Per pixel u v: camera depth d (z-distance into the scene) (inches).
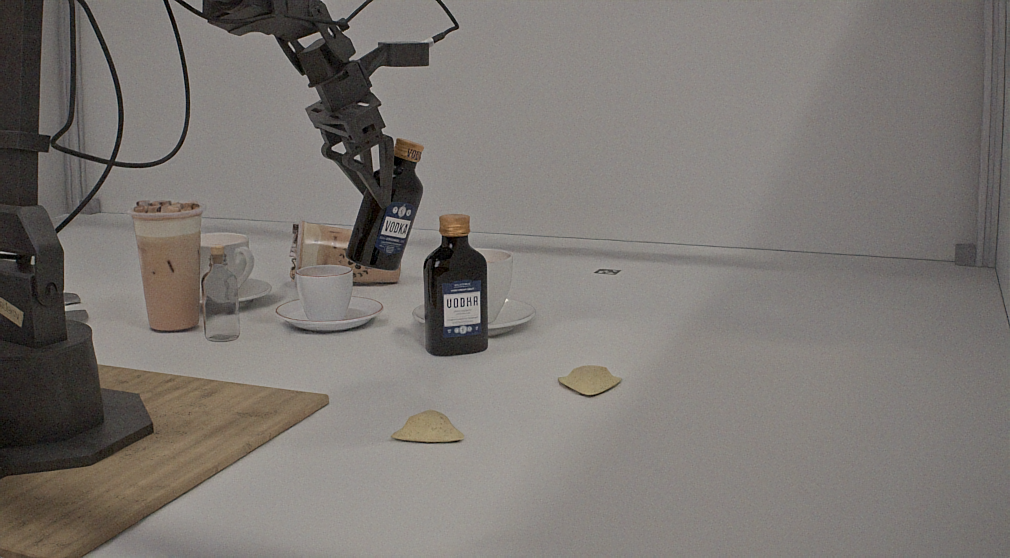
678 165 69.54
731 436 37.90
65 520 30.23
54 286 35.28
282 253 68.69
